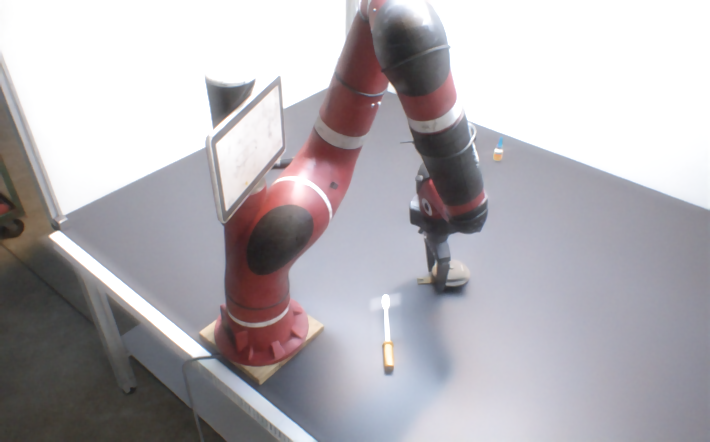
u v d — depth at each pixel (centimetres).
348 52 100.4
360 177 180.7
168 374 185.1
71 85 149.4
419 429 111.7
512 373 122.5
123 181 173.8
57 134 151.8
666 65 159.4
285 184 106.4
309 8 205.5
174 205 167.4
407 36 79.2
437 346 127.9
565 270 148.3
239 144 93.8
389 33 80.4
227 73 90.1
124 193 171.7
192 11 168.5
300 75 216.1
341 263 149.0
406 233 159.1
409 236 158.1
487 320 134.3
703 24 149.2
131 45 157.9
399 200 171.3
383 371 122.3
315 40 214.7
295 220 102.3
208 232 158.0
